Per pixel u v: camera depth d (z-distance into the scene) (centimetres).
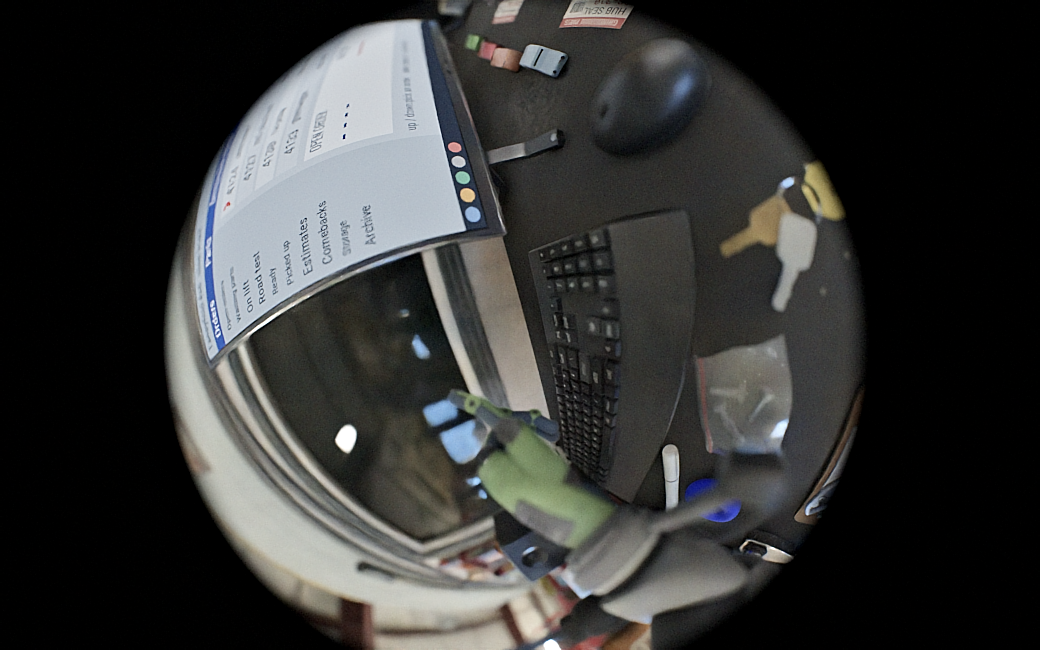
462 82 13.8
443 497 149.0
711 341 8.6
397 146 10.1
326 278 10.4
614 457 20.7
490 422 13.2
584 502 7.4
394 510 98.5
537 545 22.5
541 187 16.9
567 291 18.3
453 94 9.9
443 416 309.3
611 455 21.2
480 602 118.4
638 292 11.9
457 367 415.2
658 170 6.9
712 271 7.1
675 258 8.6
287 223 6.6
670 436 13.4
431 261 50.9
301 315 86.3
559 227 17.8
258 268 5.7
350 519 38.4
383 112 7.4
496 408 14.2
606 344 15.9
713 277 7.2
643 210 9.6
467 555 67.8
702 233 6.7
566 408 28.4
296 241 7.8
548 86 7.4
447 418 300.9
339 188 8.7
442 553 66.2
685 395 11.4
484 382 62.3
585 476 34.7
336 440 85.0
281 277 7.6
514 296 64.7
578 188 13.3
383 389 224.1
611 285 13.1
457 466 192.9
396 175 11.2
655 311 11.3
